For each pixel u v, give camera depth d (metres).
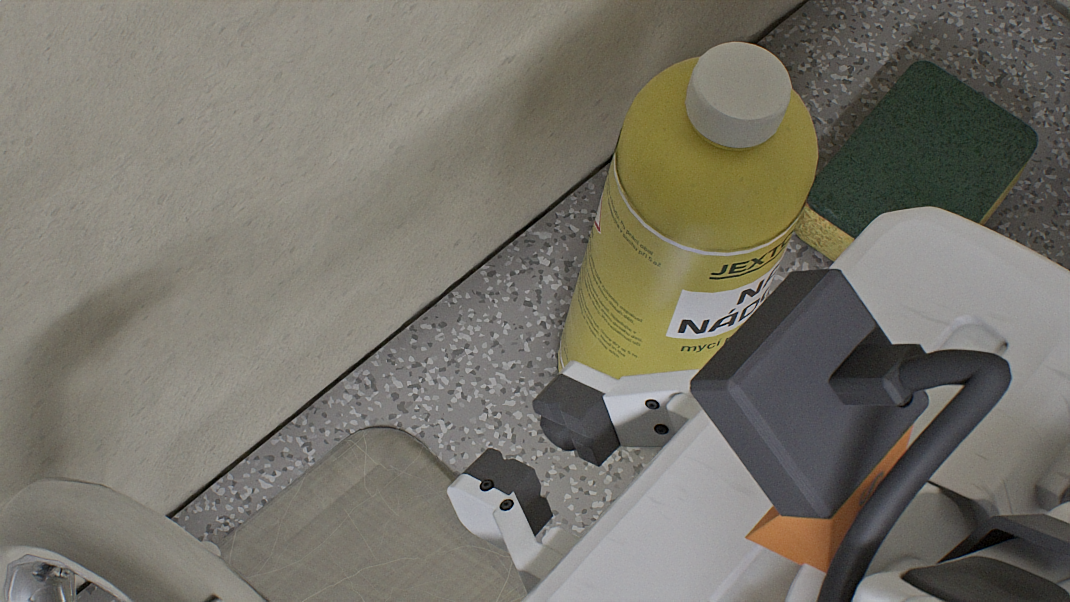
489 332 1.039
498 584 0.980
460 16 0.858
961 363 0.457
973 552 0.494
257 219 0.849
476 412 1.019
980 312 0.574
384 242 0.958
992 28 1.145
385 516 0.990
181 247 0.818
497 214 1.035
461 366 1.029
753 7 1.100
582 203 1.075
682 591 0.541
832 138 1.105
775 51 1.125
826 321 0.488
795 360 0.484
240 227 0.843
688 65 0.880
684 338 0.934
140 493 0.949
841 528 0.505
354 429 1.010
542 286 1.052
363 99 0.845
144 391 0.881
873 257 0.596
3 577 0.681
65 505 0.621
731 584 0.542
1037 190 1.103
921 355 0.470
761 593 0.538
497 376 1.029
